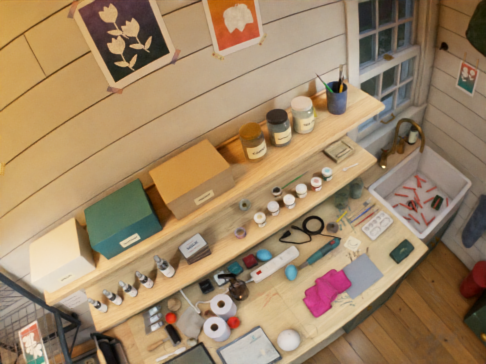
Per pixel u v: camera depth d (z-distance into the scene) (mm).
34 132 685
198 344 1271
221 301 1322
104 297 1089
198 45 796
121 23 647
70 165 807
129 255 844
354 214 1558
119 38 669
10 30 496
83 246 829
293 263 1463
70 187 848
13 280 908
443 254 2094
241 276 1476
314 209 1642
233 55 871
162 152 959
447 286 1911
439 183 1749
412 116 1622
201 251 1105
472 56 1189
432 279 1993
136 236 843
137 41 699
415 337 1746
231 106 987
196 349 1263
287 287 1388
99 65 685
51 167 774
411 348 1701
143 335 1346
